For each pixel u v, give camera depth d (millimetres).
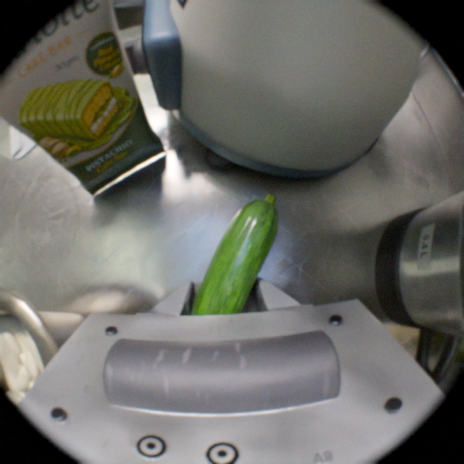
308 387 54
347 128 121
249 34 83
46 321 104
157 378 57
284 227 199
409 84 96
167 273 187
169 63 116
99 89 91
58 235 185
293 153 150
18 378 89
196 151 204
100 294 180
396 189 214
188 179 200
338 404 51
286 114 117
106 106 104
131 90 106
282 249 196
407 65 79
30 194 188
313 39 75
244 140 151
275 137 138
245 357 62
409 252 156
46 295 175
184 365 60
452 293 101
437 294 117
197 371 59
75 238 186
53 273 179
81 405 50
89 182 157
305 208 203
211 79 115
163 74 124
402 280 160
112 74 87
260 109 120
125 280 184
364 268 198
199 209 197
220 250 163
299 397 54
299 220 201
